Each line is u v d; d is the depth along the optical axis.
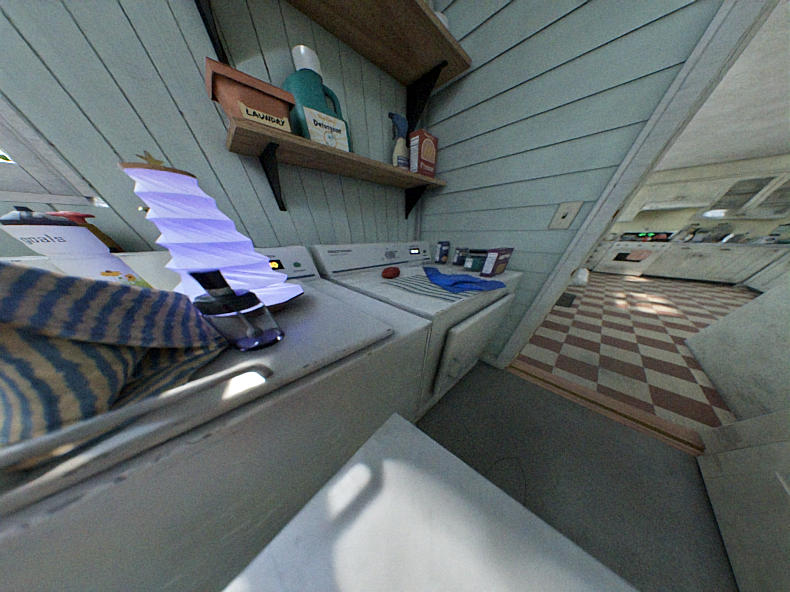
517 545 0.137
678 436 0.819
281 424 0.206
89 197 0.416
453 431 0.845
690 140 2.143
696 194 3.057
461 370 0.582
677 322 1.869
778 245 2.675
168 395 0.133
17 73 0.313
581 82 0.511
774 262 2.753
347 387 0.260
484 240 0.902
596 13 0.452
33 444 0.102
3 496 0.103
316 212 0.724
